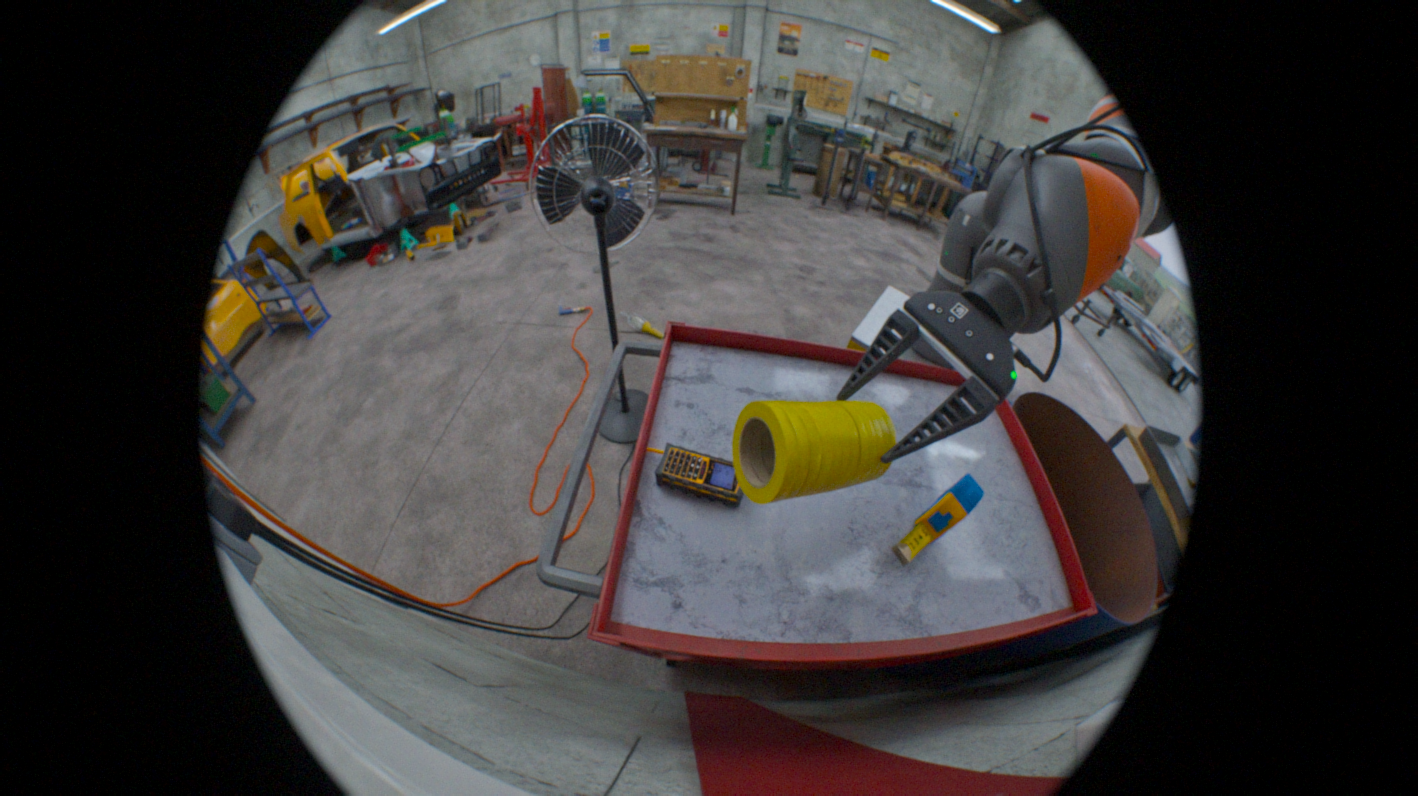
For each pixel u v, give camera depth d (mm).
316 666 71
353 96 3071
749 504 380
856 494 394
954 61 3756
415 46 3816
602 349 1904
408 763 55
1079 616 248
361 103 3241
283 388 1511
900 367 541
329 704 54
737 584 320
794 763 212
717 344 561
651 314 2155
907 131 4826
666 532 353
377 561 988
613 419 1542
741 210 3725
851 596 313
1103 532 496
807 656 251
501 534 1167
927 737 256
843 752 235
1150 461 396
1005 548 339
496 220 3405
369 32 2714
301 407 1426
